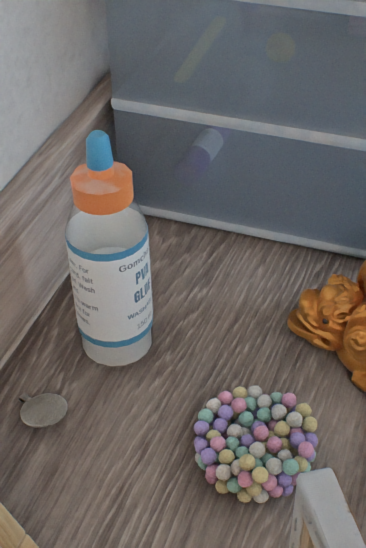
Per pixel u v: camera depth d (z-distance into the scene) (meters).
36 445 0.486
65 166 0.567
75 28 0.582
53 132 0.584
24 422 0.491
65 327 0.561
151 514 0.450
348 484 0.462
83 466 0.474
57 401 0.502
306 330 0.531
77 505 0.455
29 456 0.480
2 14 0.488
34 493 0.461
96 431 0.493
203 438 0.463
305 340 0.548
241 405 0.468
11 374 0.529
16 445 0.487
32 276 0.554
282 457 0.446
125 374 0.528
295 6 0.504
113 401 0.511
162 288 0.589
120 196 0.454
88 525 0.445
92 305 0.495
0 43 0.493
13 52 0.509
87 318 0.505
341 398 0.509
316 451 0.480
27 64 0.529
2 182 0.530
